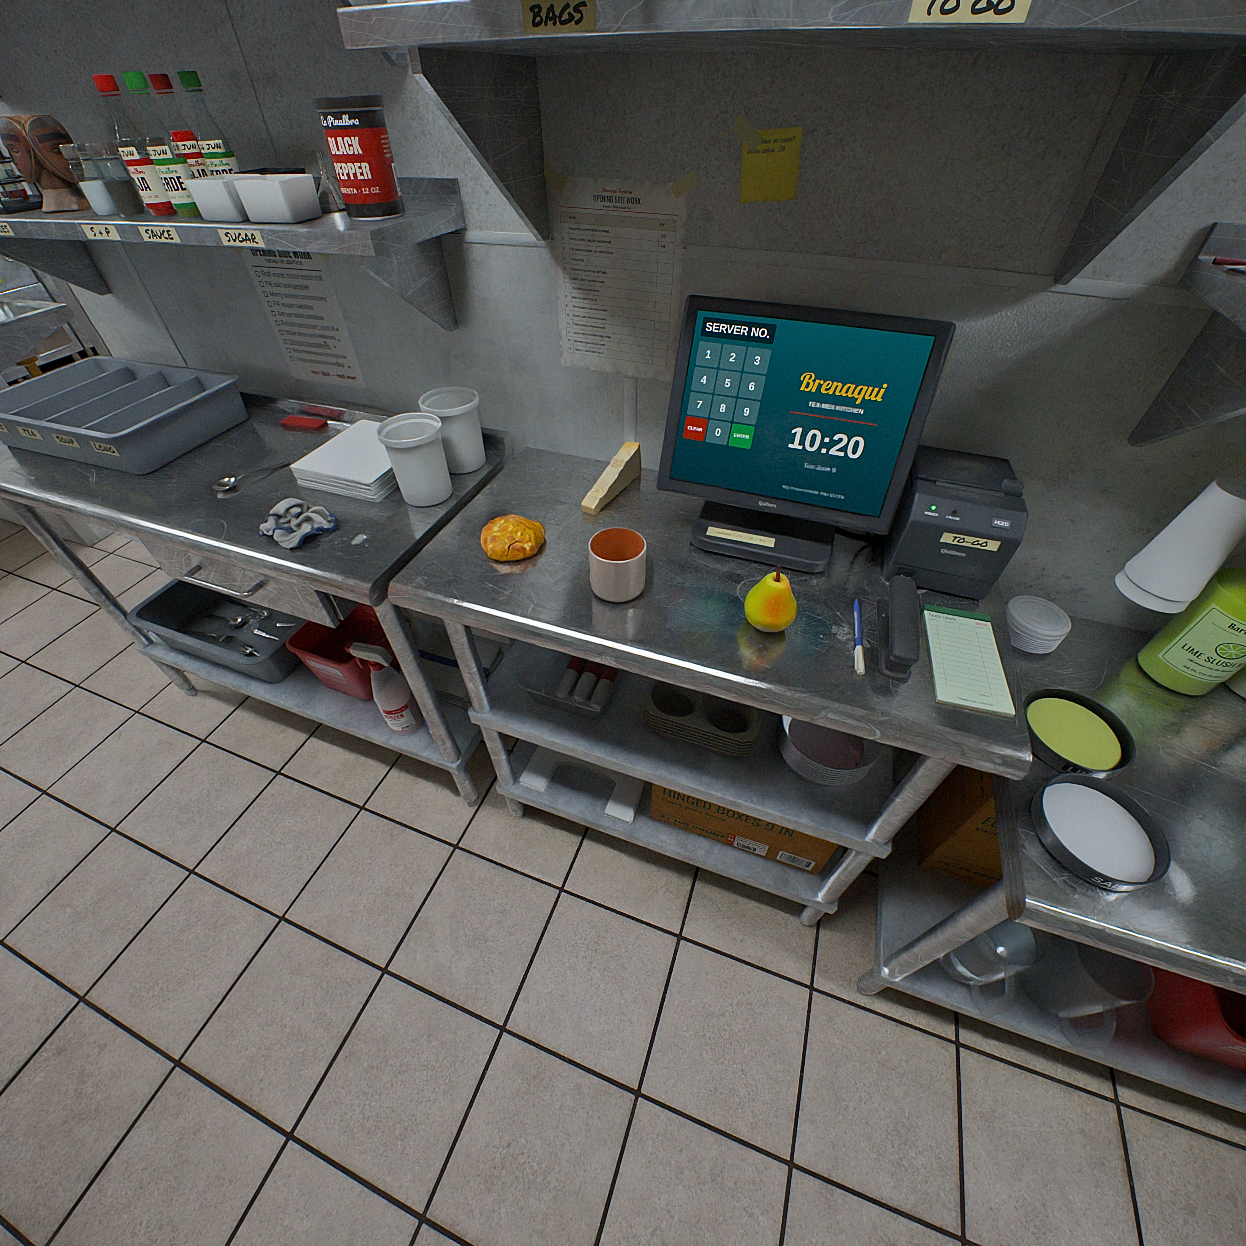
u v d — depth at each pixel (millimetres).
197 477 1069
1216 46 405
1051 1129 1007
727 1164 985
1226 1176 947
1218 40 368
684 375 766
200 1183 961
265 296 1109
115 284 1233
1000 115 589
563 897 1326
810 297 777
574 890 1337
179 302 1202
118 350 1388
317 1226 925
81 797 1511
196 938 1257
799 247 742
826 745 977
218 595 1712
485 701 1070
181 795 1517
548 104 729
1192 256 607
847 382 701
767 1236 917
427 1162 988
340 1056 1102
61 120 992
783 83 635
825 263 741
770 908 1304
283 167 913
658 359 916
